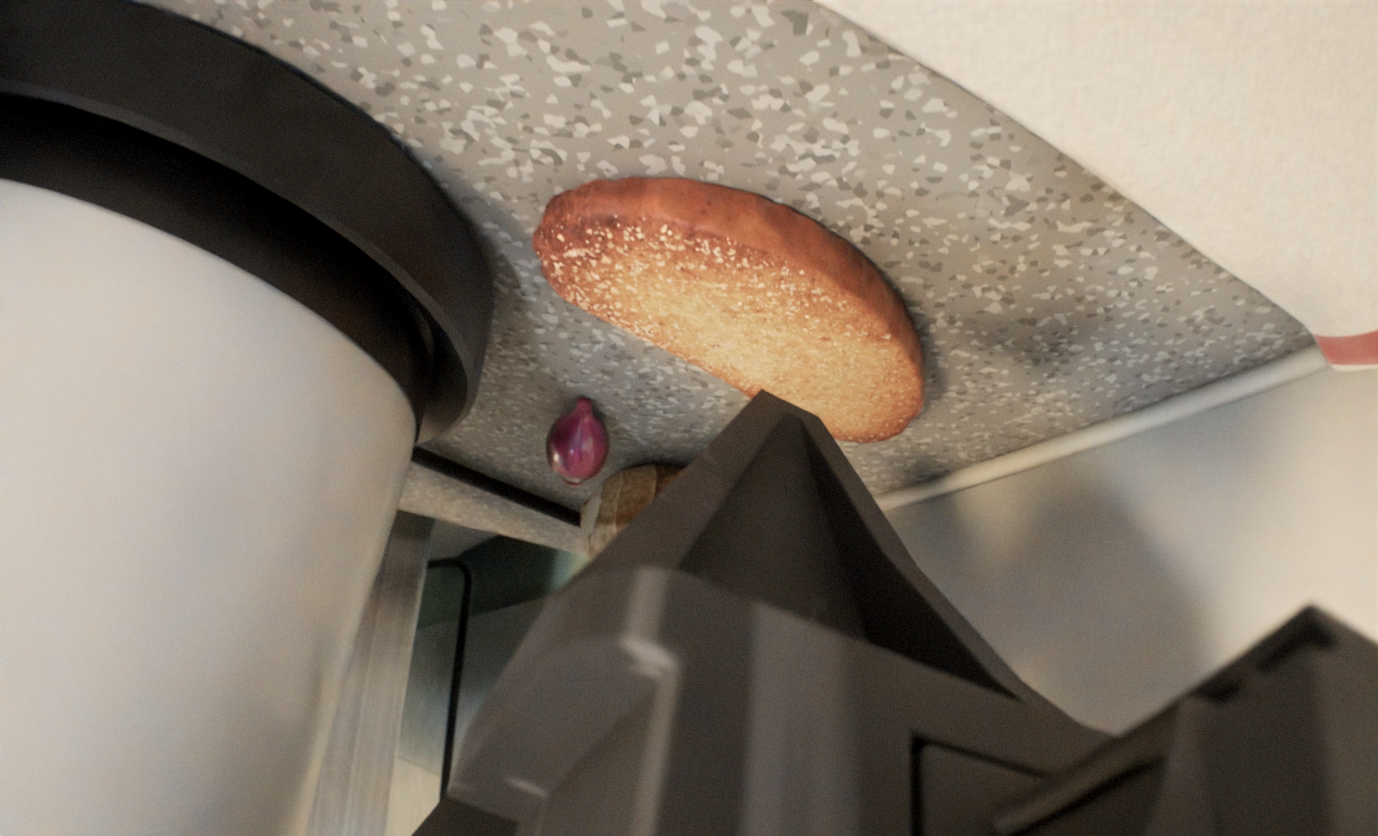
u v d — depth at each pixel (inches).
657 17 4.59
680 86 5.12
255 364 5.16
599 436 10.02
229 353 5.00
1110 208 5.62
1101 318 7.01
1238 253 5.39
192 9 4.56
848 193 5.93
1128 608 8.19
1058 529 9.36
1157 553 8.07
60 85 4.04
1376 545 5.91
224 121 4.65
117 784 4.11
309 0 4.54
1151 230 5.76
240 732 4.93
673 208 5.82
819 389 7.90
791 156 5.63
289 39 4.85
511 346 8.84
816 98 5.08
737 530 3.82
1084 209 5.68
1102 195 5.50
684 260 6.11
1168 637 7.64
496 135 5.70
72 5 4.20
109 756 4.11
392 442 6.70
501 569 28.49
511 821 4.81
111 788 4.08
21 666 3.81
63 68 4.07
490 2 4.55
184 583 4.66
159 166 4.75
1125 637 8.11
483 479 12.89
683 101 5.24
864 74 4.83
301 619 5.54
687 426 10.42
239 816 4.86
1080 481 9.27
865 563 3.82
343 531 6.02
